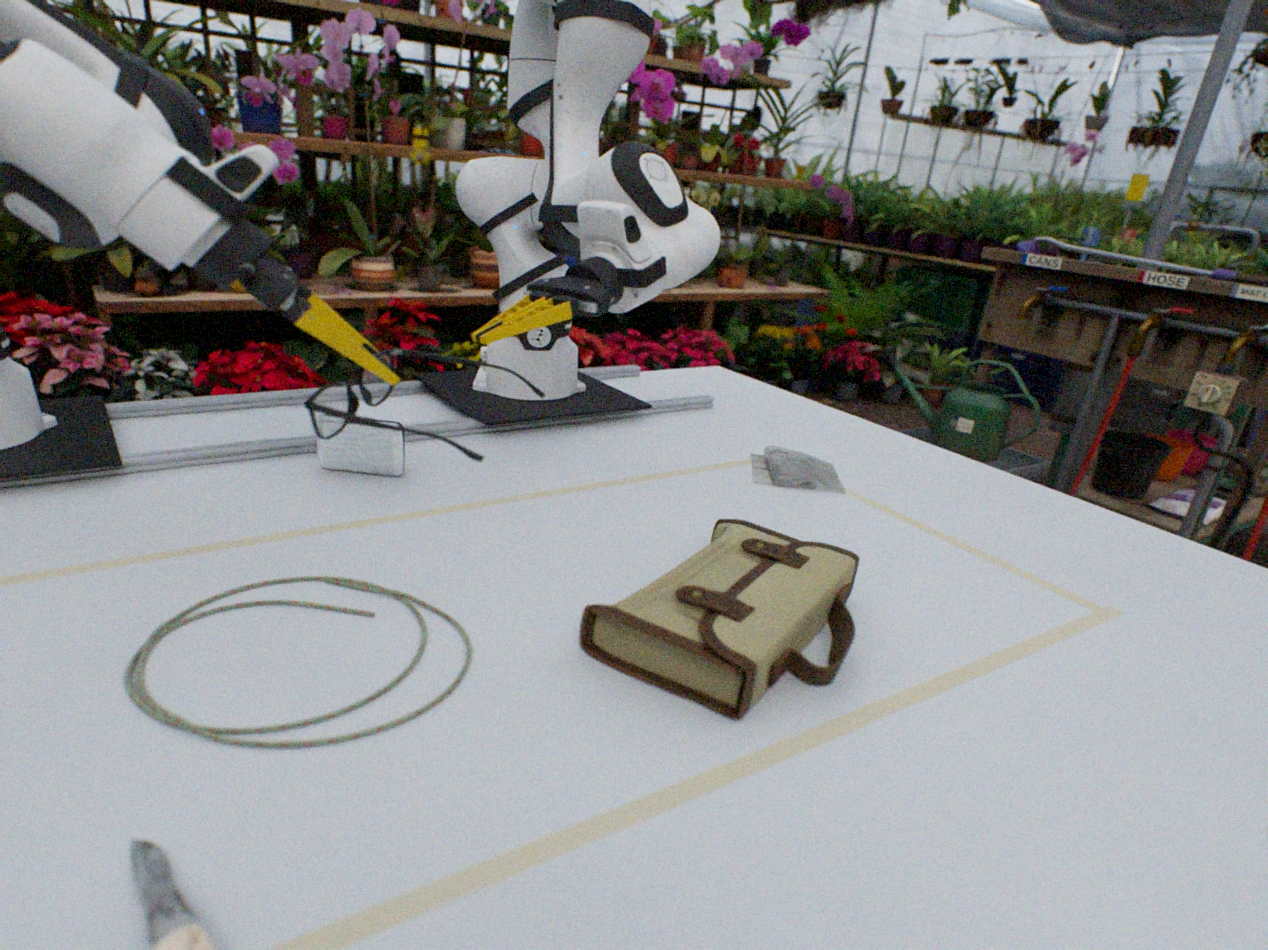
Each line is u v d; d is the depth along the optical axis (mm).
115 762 532
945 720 648
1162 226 2201
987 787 578
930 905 479
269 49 5254
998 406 2356
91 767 526
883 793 564
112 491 919
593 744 588
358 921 438
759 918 461
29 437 975
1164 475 2986
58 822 483
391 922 439
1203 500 2421
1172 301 2181
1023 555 962
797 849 511
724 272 4155
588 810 527
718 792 552
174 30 2817
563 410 1273
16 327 2495
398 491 986
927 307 5158
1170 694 710
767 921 459
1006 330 2587
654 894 470
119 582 739
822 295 4425
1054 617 825
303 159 3546
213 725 573
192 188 611
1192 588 916
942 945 454
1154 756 627
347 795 522
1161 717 676
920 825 538
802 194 6073
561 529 924
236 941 422
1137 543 1027
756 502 1048
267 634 682
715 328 4591
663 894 471
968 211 4943
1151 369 2250
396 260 4245
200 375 2664
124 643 654
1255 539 2054
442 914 446
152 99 676
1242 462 2092
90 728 560
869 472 1195
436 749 569
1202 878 516
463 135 3361
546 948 432
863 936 455
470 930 439
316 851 479
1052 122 5117
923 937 458
